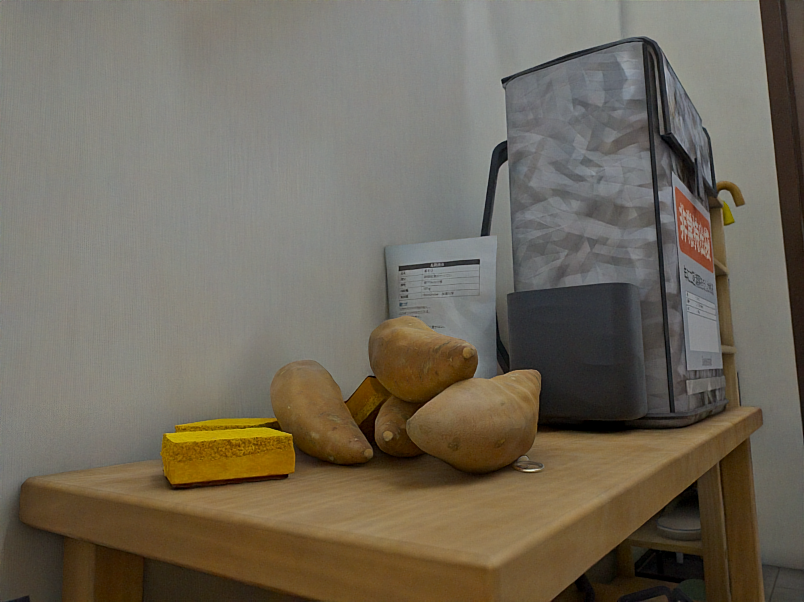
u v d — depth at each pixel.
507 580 0.208
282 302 0.603
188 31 0.540
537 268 0.689
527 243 0.699
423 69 0.865
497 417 0.351
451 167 0.905
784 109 1.570
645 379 0.613
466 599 0.206
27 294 0.412
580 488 0.318
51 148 0.434
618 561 1.327
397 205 0.781
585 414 0.580
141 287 0.481
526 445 0.388
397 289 0.729
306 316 0.628
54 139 0.436
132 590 0.396
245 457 0.358
